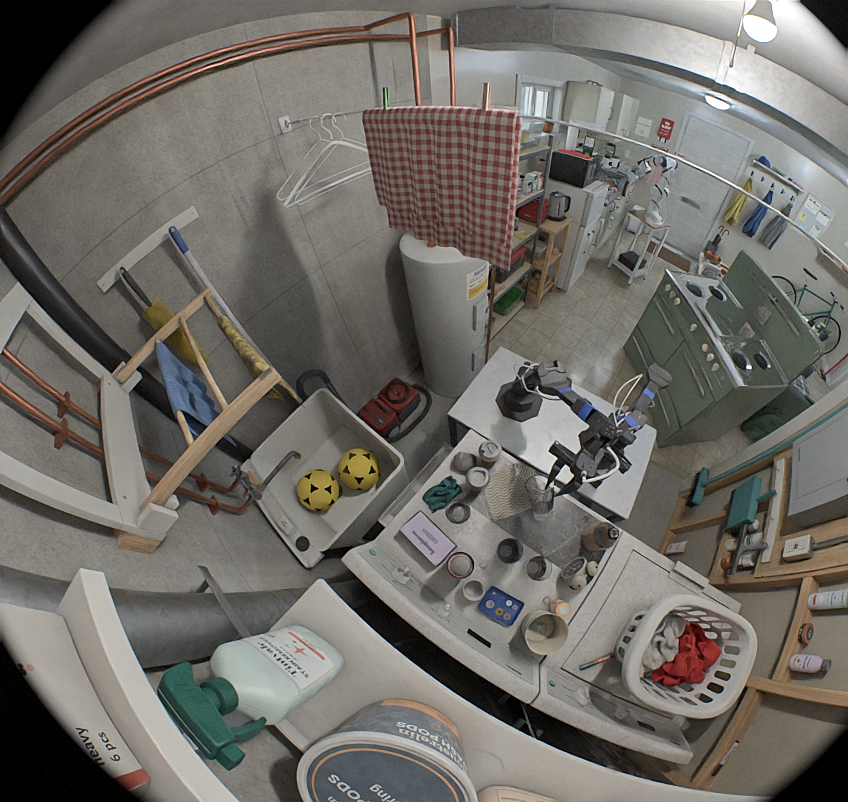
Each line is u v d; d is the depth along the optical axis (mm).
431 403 2187
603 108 1725
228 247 791
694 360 1512
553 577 793
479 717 231
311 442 1385
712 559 1040
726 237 2862
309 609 312
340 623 304
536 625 702
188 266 699
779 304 1161
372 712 204
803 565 450
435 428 2099
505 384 1339
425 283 1344
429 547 814
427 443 2038
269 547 786
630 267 2894
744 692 349
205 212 649
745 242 2679
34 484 117
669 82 1402
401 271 1638
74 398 324
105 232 399
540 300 2815
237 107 503
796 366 1072
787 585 501
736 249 2852
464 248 679
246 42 342
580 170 1849
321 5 364
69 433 246
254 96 516
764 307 1283
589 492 1061
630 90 2279
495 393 1325
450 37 594
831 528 407
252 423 1292
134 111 266
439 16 664
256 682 143
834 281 1822
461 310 1487
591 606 727
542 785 156
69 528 169
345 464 1204
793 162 1441
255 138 623
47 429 208
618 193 2522
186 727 63
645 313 2036
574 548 837
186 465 360
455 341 1681
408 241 1327
